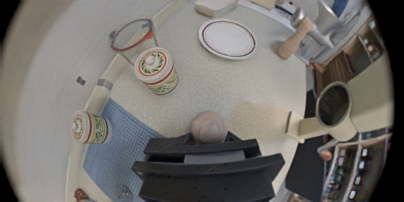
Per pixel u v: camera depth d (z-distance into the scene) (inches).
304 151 23.39
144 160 3.08
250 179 1.98
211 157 2.76
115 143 9.77
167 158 3.33
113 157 9.35
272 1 12.80
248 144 2.73
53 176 4.56
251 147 2.66
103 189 8.19
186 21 14.03
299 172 24.01
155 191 2.10
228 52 11.48
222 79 11.11
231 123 9.89
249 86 10.76
